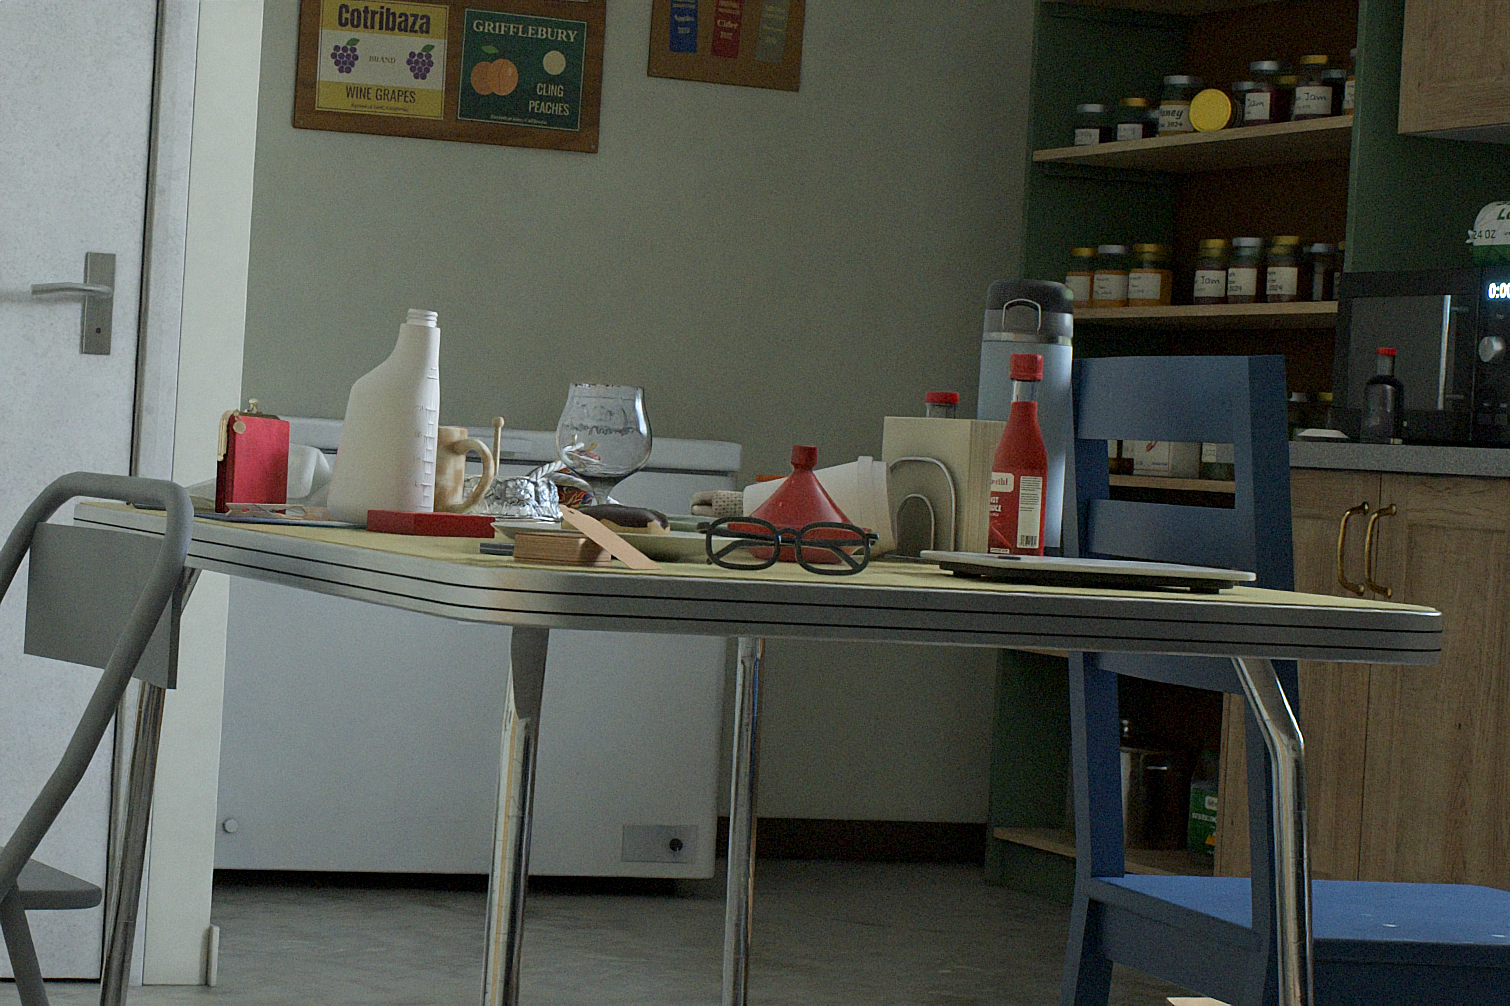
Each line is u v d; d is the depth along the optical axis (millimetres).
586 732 6628
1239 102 6667
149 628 2888
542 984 5549
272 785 6451
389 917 6215
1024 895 7077
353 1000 5286
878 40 7517
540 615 2478
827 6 7481
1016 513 3009
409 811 6528
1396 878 5483
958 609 2567
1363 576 5598
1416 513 5475
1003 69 7604
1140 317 6779
